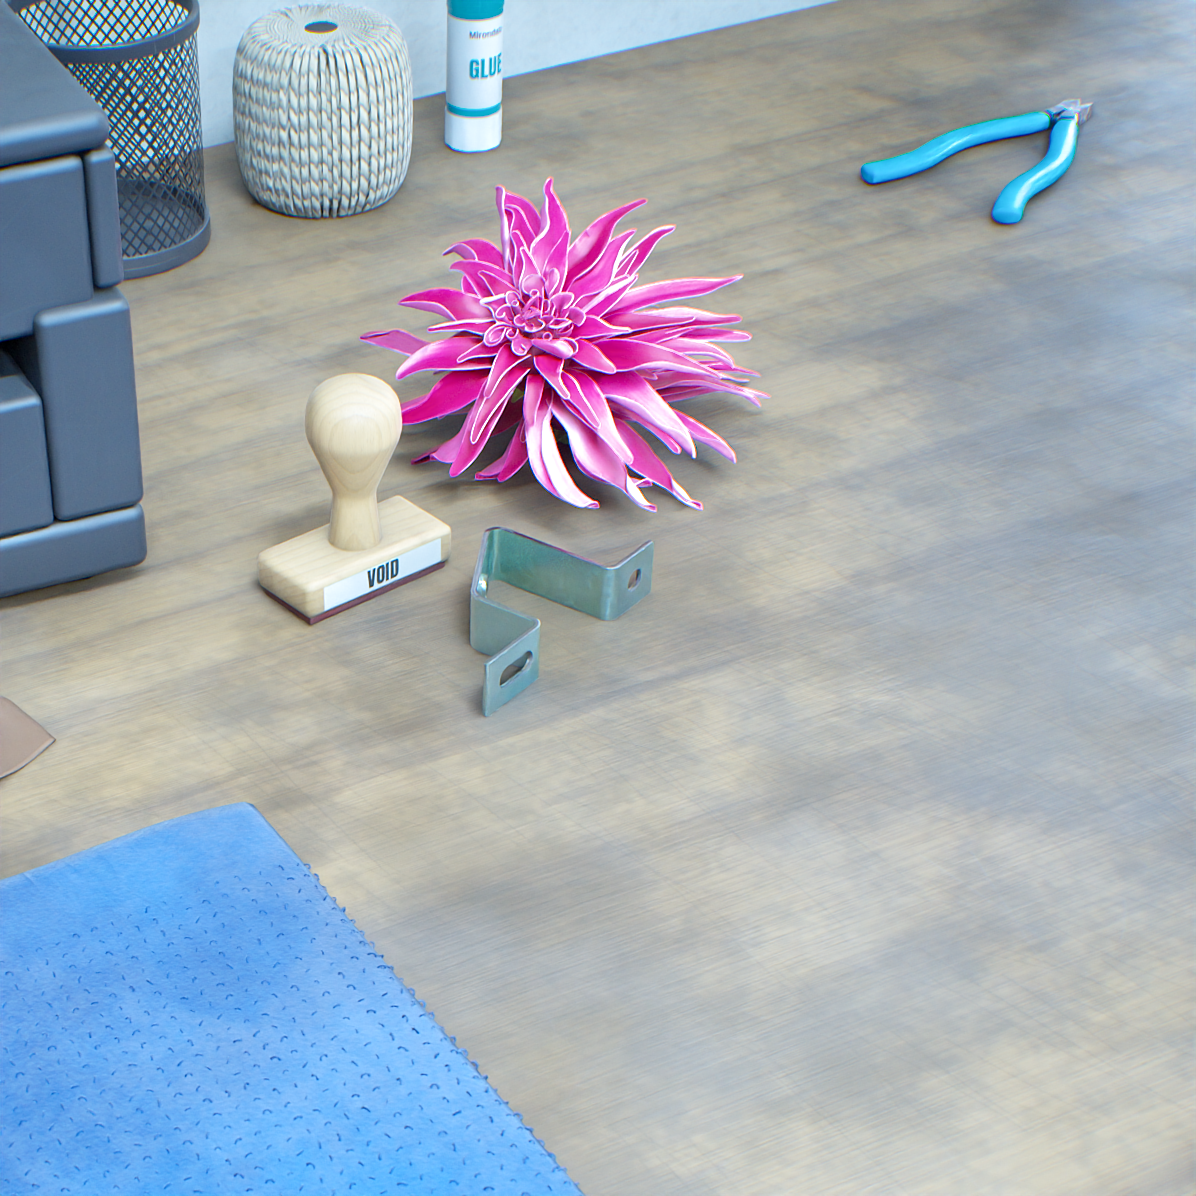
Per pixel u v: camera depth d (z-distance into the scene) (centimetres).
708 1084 70.1
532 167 115.9
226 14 117.3
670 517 92.6
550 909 76.0
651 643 86.5
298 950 74.1
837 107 119.9
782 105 120.3
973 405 98.1
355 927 75.3
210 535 92.7
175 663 86.6
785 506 92.9
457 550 91.4
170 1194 66.8
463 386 91.9
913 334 102.6
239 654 86.8
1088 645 85.5
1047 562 89.5
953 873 76.6
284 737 83.1
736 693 84.1
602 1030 71.9
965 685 84.0
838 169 114.7
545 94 122.2
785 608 87.8
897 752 81.3
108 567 89.3
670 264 108.1
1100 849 77.3
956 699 83.4
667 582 89.3
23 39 84.7
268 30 110.2
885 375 100.1
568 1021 72.2
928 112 119.1
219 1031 71.6
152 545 92.4
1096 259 107.1
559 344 89.4
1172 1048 70.5
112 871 77.0
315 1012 71.9
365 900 76.6
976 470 94.4
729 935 74.8
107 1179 67.2
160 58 117.0
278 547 88.7
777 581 89.1
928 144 114.5
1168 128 116.8
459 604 88.7
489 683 82.8
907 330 102.9
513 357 90.3
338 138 109.8
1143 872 76.4
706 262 108.1
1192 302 103.8
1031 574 88.9
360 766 81.8
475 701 84.3
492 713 83.7
